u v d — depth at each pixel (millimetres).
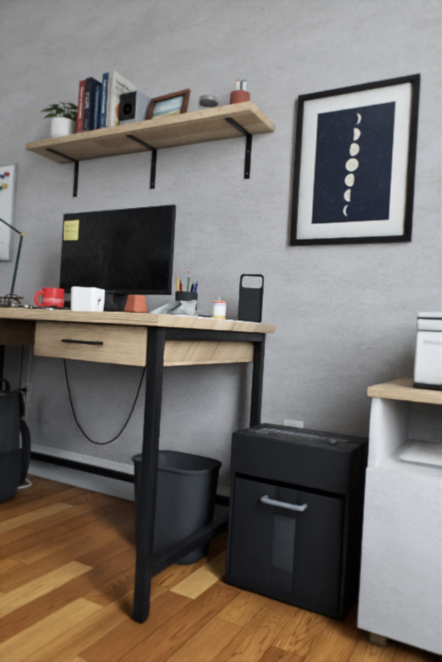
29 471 2375
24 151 2476
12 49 2538
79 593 1350
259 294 1739
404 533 1128
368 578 1162
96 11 2275
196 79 2010
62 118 2158
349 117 1701
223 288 1925
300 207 1776
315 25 1778
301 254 1780
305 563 1325
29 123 2464
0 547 1595
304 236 1766
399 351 1614
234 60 1930
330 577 1292
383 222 1639
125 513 1946
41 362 2379
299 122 1773
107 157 2220
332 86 1743
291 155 1808
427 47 1599
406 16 1632
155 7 2117
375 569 1156
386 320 1635
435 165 1578
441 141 1571
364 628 1164
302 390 1764
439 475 1133
